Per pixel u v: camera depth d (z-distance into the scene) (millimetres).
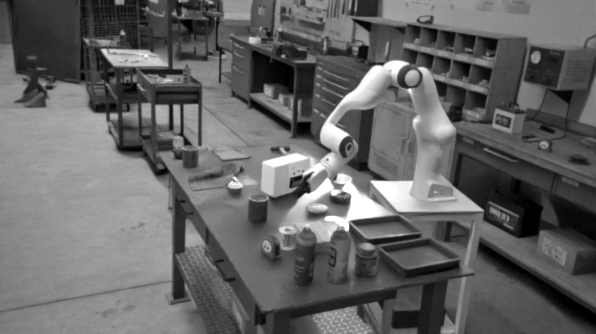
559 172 3237
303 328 2330
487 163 3789
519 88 4424
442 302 2118
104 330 3003
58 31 8586
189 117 7238
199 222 2571
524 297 3601
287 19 8213
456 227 4527
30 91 7590
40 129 6292
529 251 3712
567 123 3994
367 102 2407
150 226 4176
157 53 12086
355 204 2572
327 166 2469
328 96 6011
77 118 6817
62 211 4339
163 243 3936
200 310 2730
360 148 5553
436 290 2086
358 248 1995
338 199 2560
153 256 3757
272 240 2025
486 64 4288
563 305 3556
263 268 1964
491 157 3753
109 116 6475
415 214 2532
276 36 7996
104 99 7053
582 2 3918
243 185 2699
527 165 3492
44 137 6033
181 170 2847
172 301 3253
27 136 6026
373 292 1881
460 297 2749
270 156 3159
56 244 3848
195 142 6229
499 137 3729
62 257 3689
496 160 3715
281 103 7303
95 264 3625
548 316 3424
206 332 3023
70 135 6160
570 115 4042
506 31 4508
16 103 7265
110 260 3680
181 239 3177
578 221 4051
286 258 2043
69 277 3469
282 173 2528
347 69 5601
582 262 3444
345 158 2497
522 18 4364
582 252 3418
